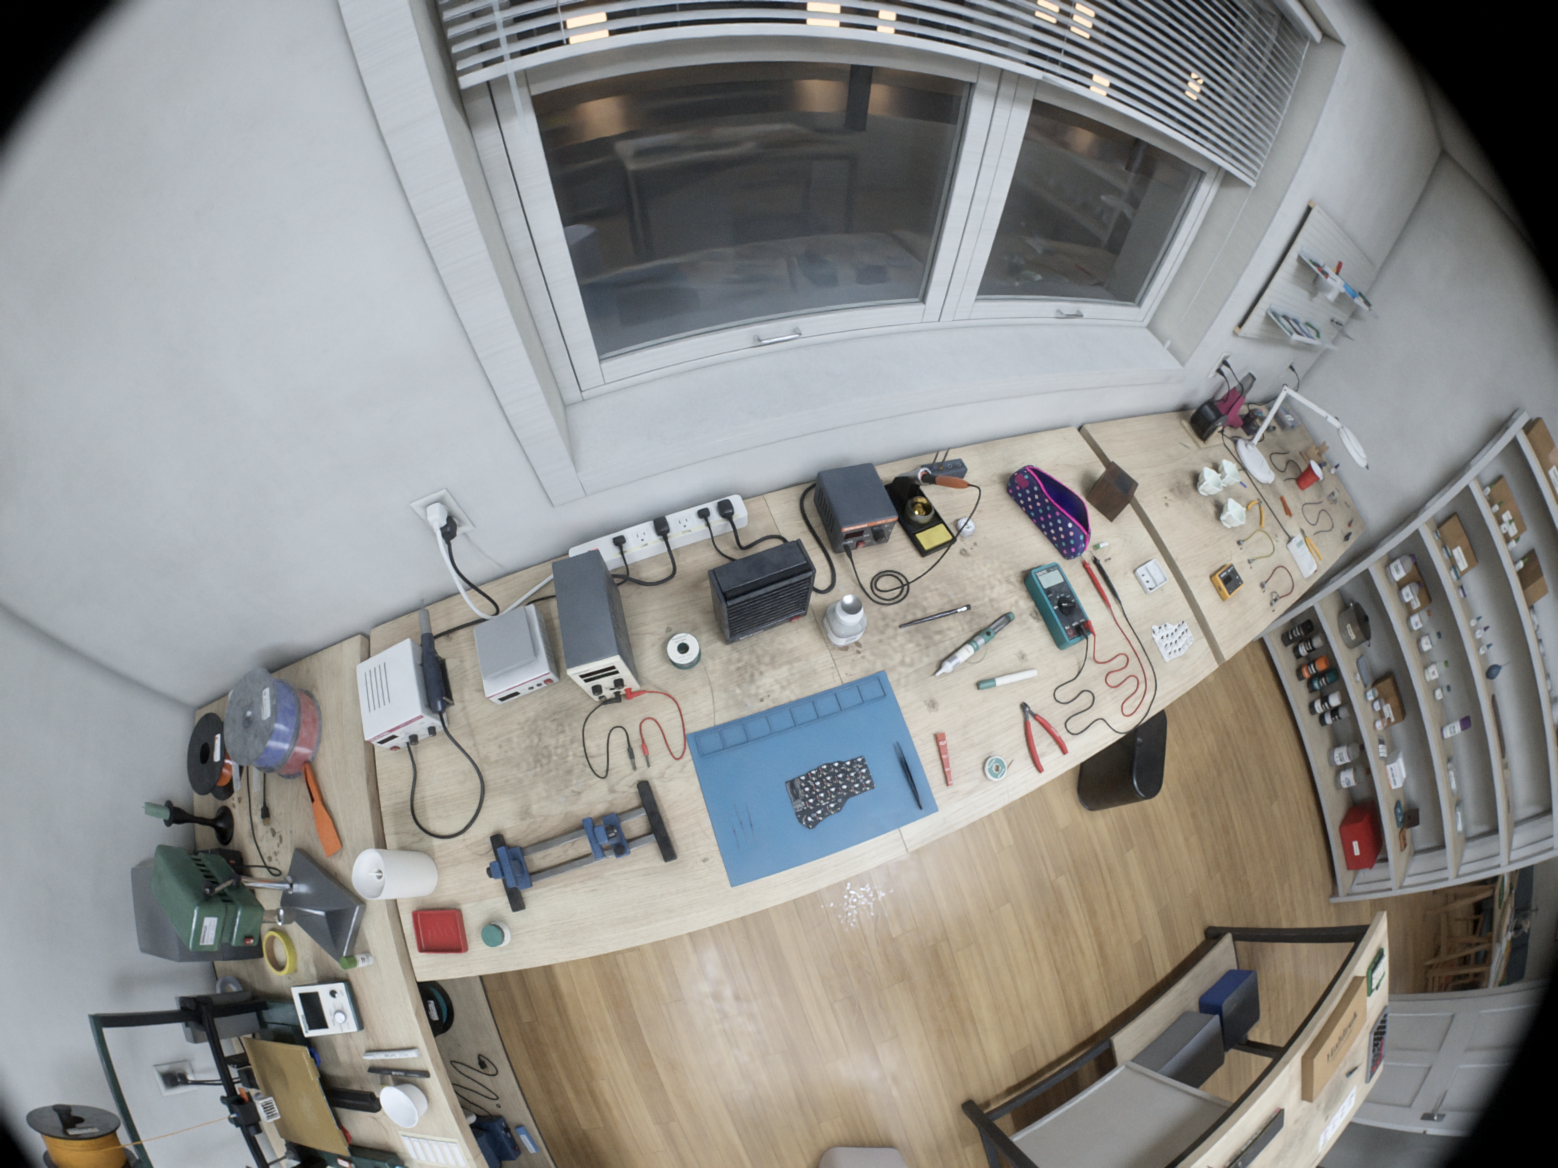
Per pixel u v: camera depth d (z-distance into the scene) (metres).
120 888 0.408
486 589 0.925
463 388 0.559
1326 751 1.297
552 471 0.747
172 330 0.254
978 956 1.297
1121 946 1.246
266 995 0.576
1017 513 0.968
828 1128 1.089
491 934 0.654
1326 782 1.240
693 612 0.894
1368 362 0.729
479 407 0.596
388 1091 0.503
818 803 0.760
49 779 0.296
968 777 0.769
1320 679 1.337
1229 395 1.012
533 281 0.600
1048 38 0.280
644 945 1.355
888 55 0.383
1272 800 1.364
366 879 0.598
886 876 1.421
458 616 0.904
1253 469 1.033
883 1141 1.053
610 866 0.730
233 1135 0.321
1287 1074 0.355
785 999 1.282
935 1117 1.075
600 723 0.820
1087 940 1.274
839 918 1.377
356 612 0.849
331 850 0.710
